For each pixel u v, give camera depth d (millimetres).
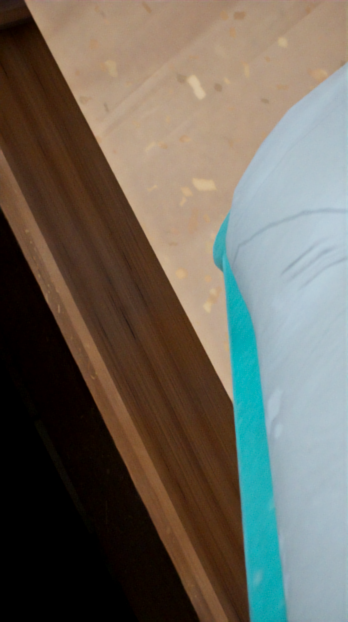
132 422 612
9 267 1004
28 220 618
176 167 183
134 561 1003
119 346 622
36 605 1327
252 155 173
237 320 50
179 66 177
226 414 643
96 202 640
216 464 630
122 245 641
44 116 640
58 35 191
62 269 618
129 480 980
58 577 1350
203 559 610
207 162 179
